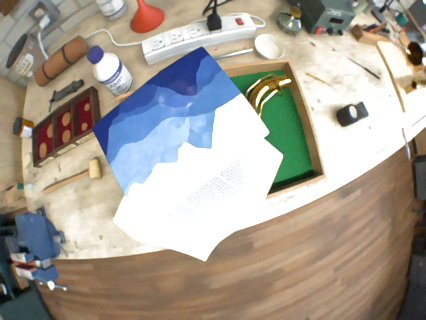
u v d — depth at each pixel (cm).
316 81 36.6
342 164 34.5
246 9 39.0
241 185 30.1
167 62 36.9
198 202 29.9
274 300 108.8
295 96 34.1
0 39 18.4
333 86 36.6
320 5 27.9
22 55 26.3
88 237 32.5
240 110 31.3
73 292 106.3
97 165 32.5
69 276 108.5
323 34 37.4
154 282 110.8
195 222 29.3
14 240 96.1
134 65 36.9
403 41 41.2
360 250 111.7
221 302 109.1
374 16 41.8
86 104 34.8
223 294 110.0
